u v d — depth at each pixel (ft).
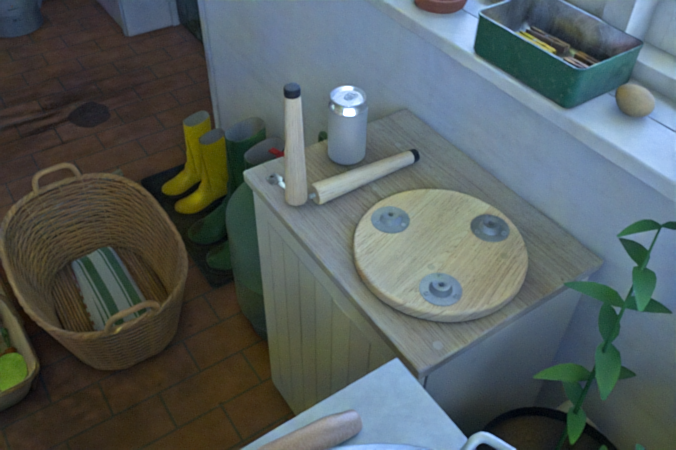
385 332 2.850
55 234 6.078
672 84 2.815
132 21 9.411
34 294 5.441
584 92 2.734
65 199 6.030
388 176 3.620
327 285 3.290
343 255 3.176
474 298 2.901
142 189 5.870
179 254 5.472
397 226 3.218
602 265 3.307
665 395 3.287
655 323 3.159
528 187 3.548
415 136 3.897
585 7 3.238
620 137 2.632
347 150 3.587
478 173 3.654
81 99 8.315
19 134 7.752
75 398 5.219
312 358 3.978
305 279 3.533
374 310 2.933
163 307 4.920
